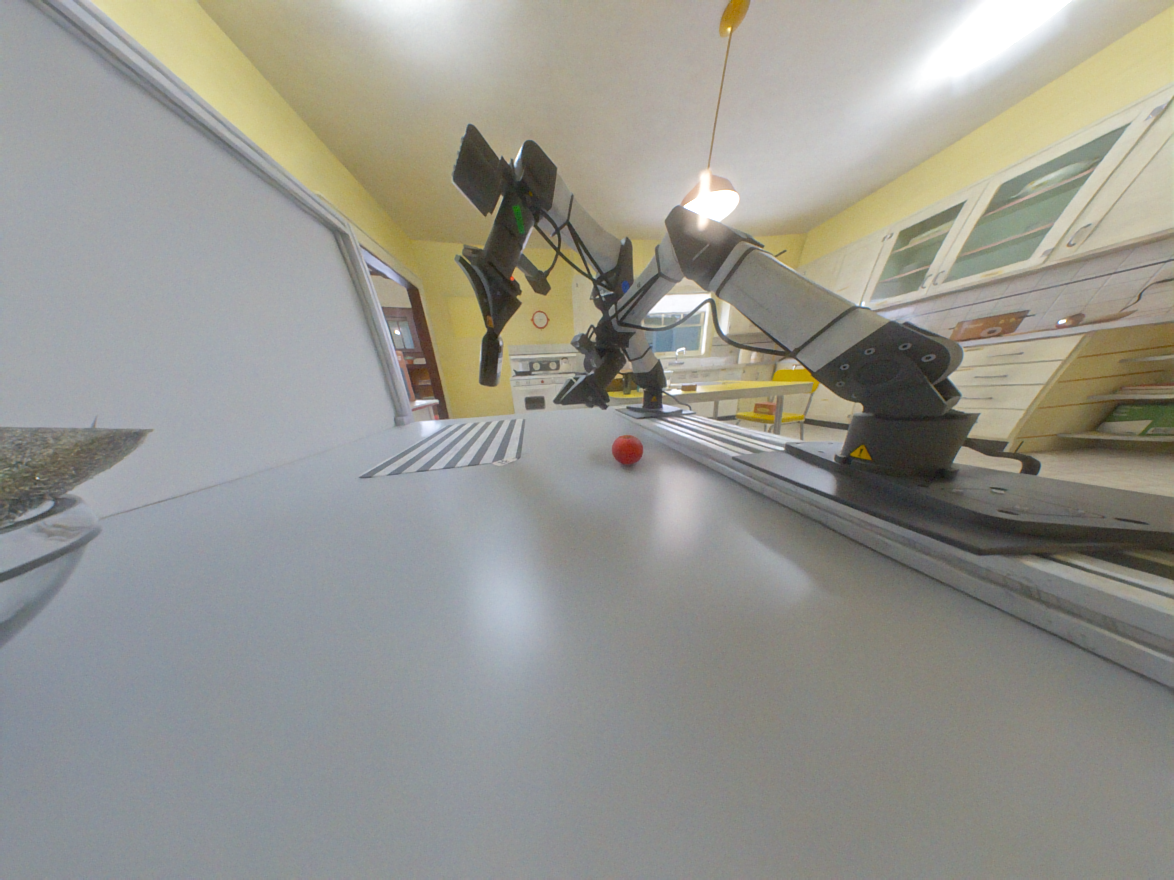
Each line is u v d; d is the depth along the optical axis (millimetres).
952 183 2778
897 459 271
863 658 167
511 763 129
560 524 307
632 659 163
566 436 729
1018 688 164
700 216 358
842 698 150
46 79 487
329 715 155
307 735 150
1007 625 195
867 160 2706
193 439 495
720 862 109
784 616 188
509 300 478
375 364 972
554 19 1487
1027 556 197
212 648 204
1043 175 2637
